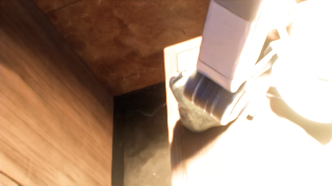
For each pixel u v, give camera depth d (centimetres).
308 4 91.0
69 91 156.9
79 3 153.0
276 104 80.6
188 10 157.5
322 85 77.4
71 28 161.6
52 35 156.5
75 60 167.9
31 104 132.9
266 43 85.0
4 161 114.5
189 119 79.9
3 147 115.6
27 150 124.9
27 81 134.2
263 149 76.6
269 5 38.6
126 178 178.6
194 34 166.6
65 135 146.3
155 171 175.0
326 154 71.5
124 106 196.4
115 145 180.0
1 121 117.8
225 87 46.5
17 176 117.7
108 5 154.2
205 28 42.9
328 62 79.5
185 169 80.5
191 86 49.2
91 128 164.9
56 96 147.7
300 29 85.0
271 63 56.9
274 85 82.3
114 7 155.0
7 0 136.0
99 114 174.5
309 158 72.2
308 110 75.4
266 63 57.0
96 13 156.7
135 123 193.1
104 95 183.8
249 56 43.3
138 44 169.4
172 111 89.3
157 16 159.0
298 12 81.2
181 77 73.9
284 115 78.7
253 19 38.5
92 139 163.2
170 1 154.1
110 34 164.8
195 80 48.9
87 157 156.0
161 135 183.8
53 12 155.5
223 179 76.2
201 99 49.1
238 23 39.6
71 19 158.4
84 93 167.4
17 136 122.4
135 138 188.4
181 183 79.2
